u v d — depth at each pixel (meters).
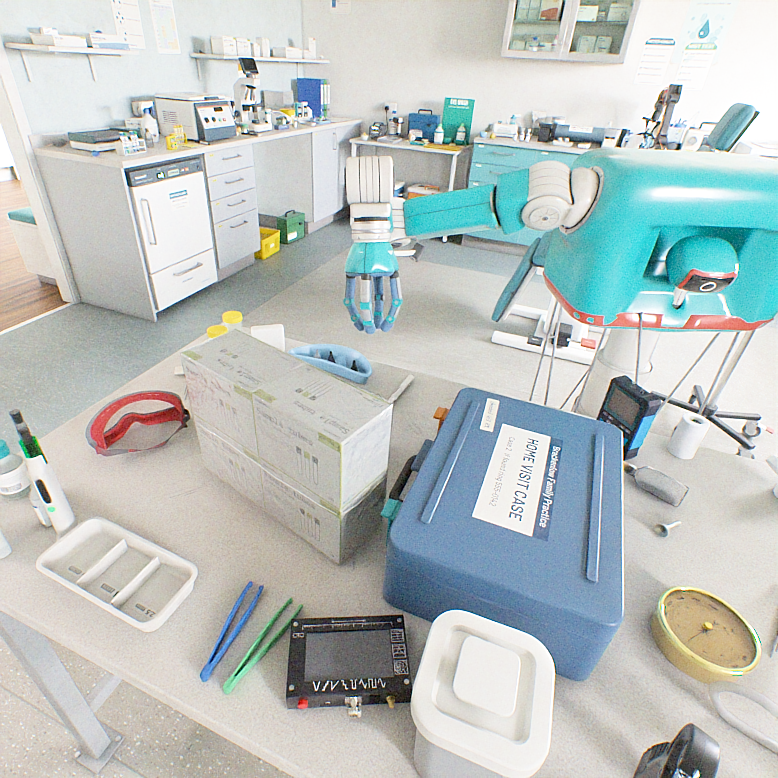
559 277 0.994
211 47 3.567
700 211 0.806
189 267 3.056
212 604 0.607
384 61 4.366
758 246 0.878
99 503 0.732
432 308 3.263
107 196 2.562
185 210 2.899
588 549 0.550
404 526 0.569
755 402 2.500
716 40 3.467
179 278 3.000
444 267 3.928
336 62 4.527
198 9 3.376
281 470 0.644
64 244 2.888
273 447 0.634
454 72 4.196
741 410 2.433
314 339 2.832
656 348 2.945
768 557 0.707
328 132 4.207
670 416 2.361
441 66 4.212
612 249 0.847
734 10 3.361
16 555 0.651
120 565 0.643
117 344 2.681
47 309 2.993
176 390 0.984
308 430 0.566
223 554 0.669
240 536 0.695
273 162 4.244
